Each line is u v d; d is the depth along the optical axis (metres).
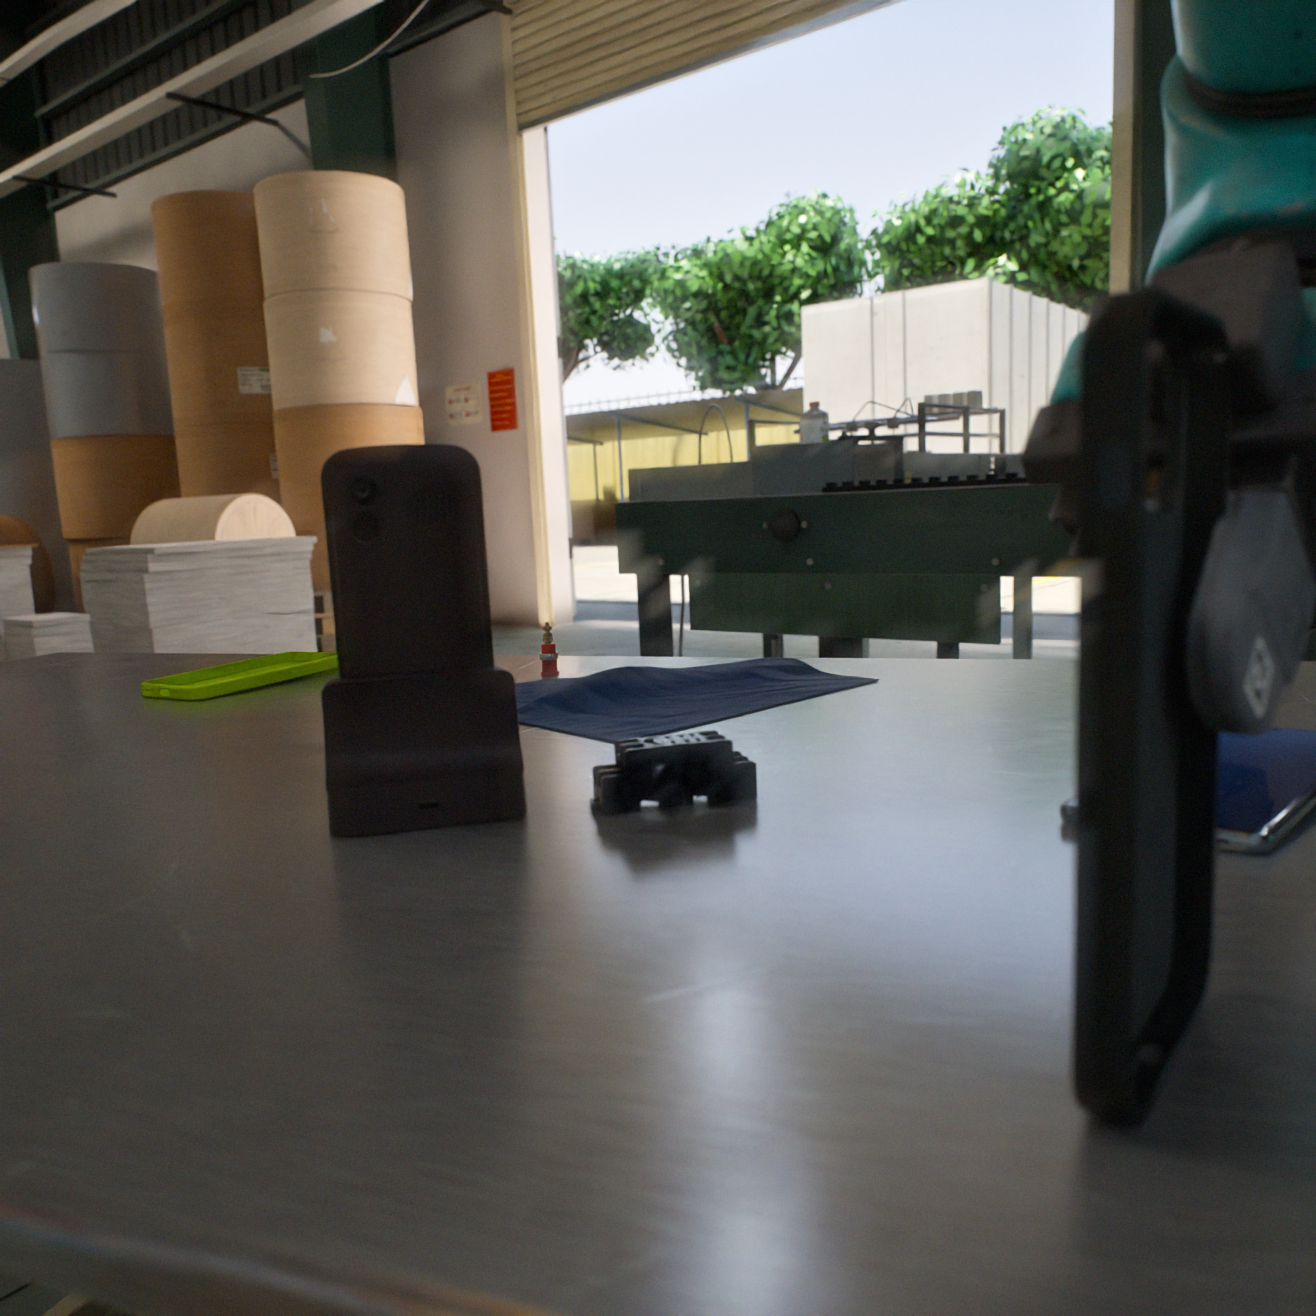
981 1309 0.177
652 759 0.467
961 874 0.375
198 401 7.951
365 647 0.456
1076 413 0.298
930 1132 0.226
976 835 0.415
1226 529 0.258
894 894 0.359
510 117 7.801
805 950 0.319
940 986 0.292
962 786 0.483
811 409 3.889
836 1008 0.283
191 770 0.587
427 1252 0.197
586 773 0.539
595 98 7.314
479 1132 0.234
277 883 0.400
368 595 0.453
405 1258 0.196
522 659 0.946
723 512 2.496
